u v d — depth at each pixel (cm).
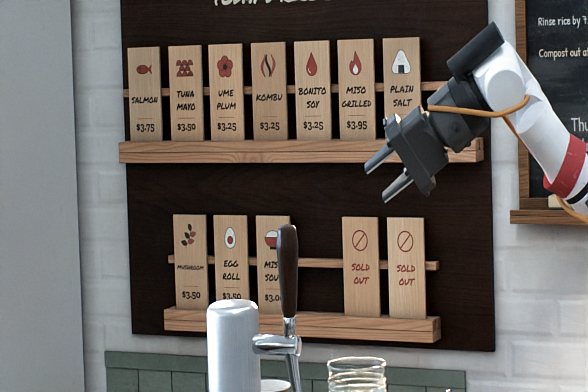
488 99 275.8
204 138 402.1
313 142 386.6
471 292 377.9
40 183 406.9
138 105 408.7
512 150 372.8
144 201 413.6
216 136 399.9
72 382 419.7
